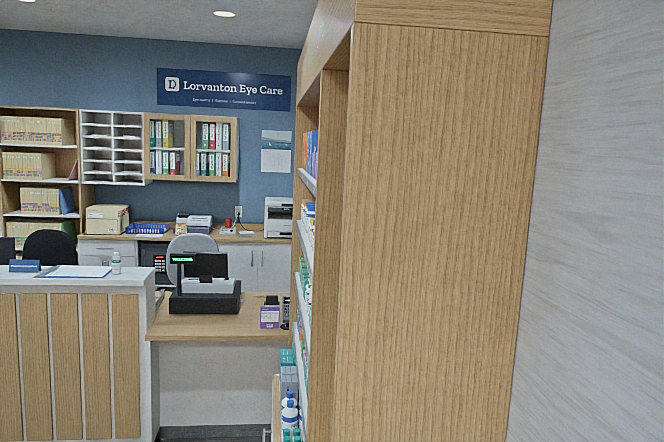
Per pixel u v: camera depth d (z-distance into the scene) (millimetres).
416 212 768
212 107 4902
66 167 4826
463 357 818
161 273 4647
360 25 713
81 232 4605
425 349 807
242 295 3428
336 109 1196
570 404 678
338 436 814
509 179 777
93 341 2668
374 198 757
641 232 556
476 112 754
